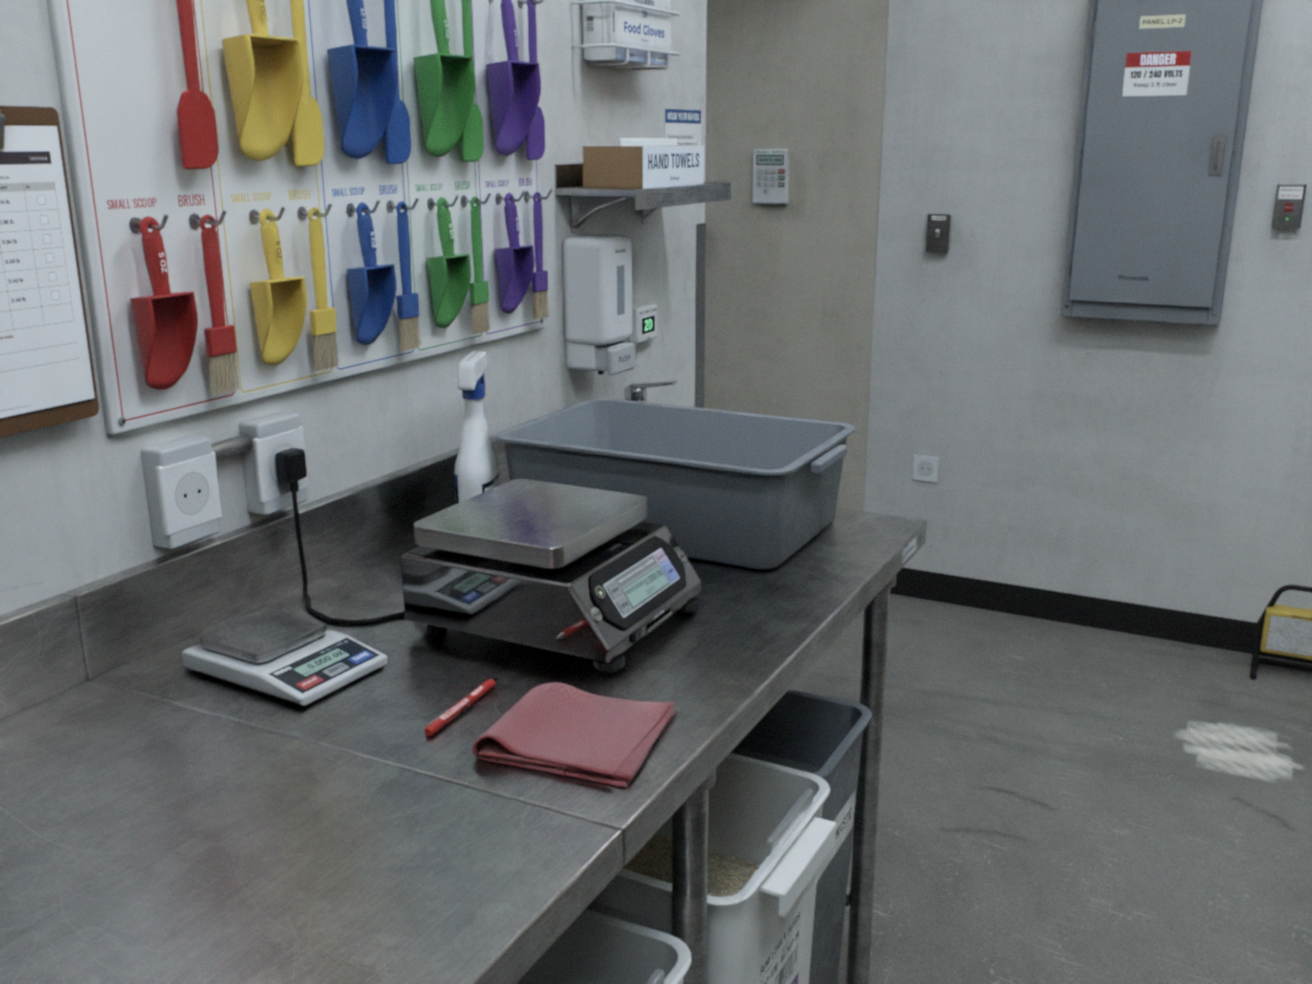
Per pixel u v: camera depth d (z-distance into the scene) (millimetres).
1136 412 3590
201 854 1017
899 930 2353
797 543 1748
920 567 4023
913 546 1848
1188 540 3615
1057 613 3849
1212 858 2589
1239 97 3184
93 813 1080
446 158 1810
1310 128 3212
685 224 2580
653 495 1719
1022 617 3888
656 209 2395
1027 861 2577
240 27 1434
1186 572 3641
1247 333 3403
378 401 1759
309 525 1633
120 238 1324
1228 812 2765
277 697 1303
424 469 1843
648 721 1223
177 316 1384
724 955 1428
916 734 3125
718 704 1285
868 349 3917
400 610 1542
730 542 1686
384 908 945
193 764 1164
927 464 3915
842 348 3956
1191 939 2328
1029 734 3125
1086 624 3815
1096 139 3349
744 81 3879
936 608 3963
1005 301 3680
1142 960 2268
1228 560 3578
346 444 1709
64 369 1267
